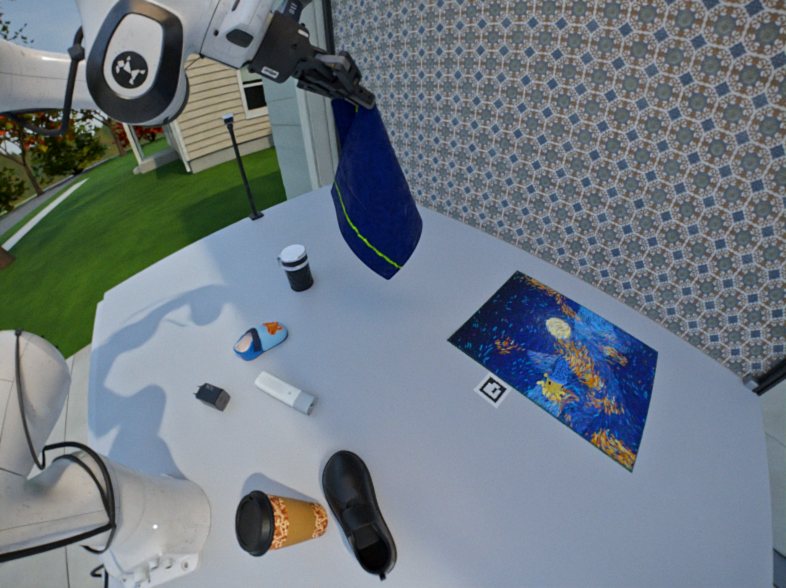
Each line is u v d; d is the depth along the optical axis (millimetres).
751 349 374
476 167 815
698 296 459
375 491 373
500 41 526
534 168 673
